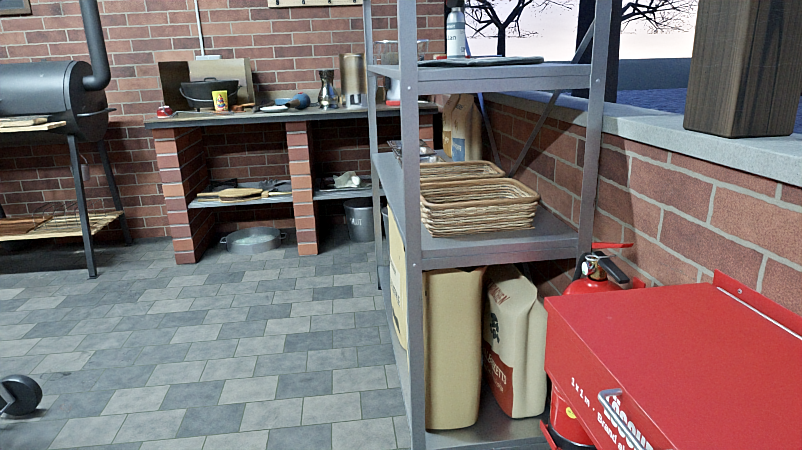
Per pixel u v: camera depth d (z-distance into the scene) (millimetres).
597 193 1205
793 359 616
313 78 3300
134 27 3081
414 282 1187
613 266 971
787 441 487
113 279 2815
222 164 3401
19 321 2370
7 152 3213
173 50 3148
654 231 988
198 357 2035
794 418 517
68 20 3024
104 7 3027
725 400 550
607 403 562
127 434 1613
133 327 2286
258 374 1911
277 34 3192
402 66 1033
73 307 2496
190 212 2955
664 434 506
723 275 804
